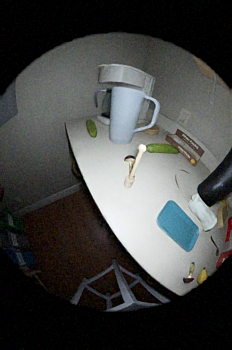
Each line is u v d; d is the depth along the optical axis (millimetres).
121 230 141
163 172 248
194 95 222
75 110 436
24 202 582
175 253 104
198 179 256
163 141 380
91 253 637
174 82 265
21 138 288
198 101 226
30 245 408
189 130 382
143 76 219
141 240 130
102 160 244
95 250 670
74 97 361
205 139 308
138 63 282
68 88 290
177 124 411
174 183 227
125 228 144
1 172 227
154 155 293
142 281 293
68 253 568
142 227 148
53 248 544
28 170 465
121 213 163
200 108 242
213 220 103
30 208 686
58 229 724
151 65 268
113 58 213
